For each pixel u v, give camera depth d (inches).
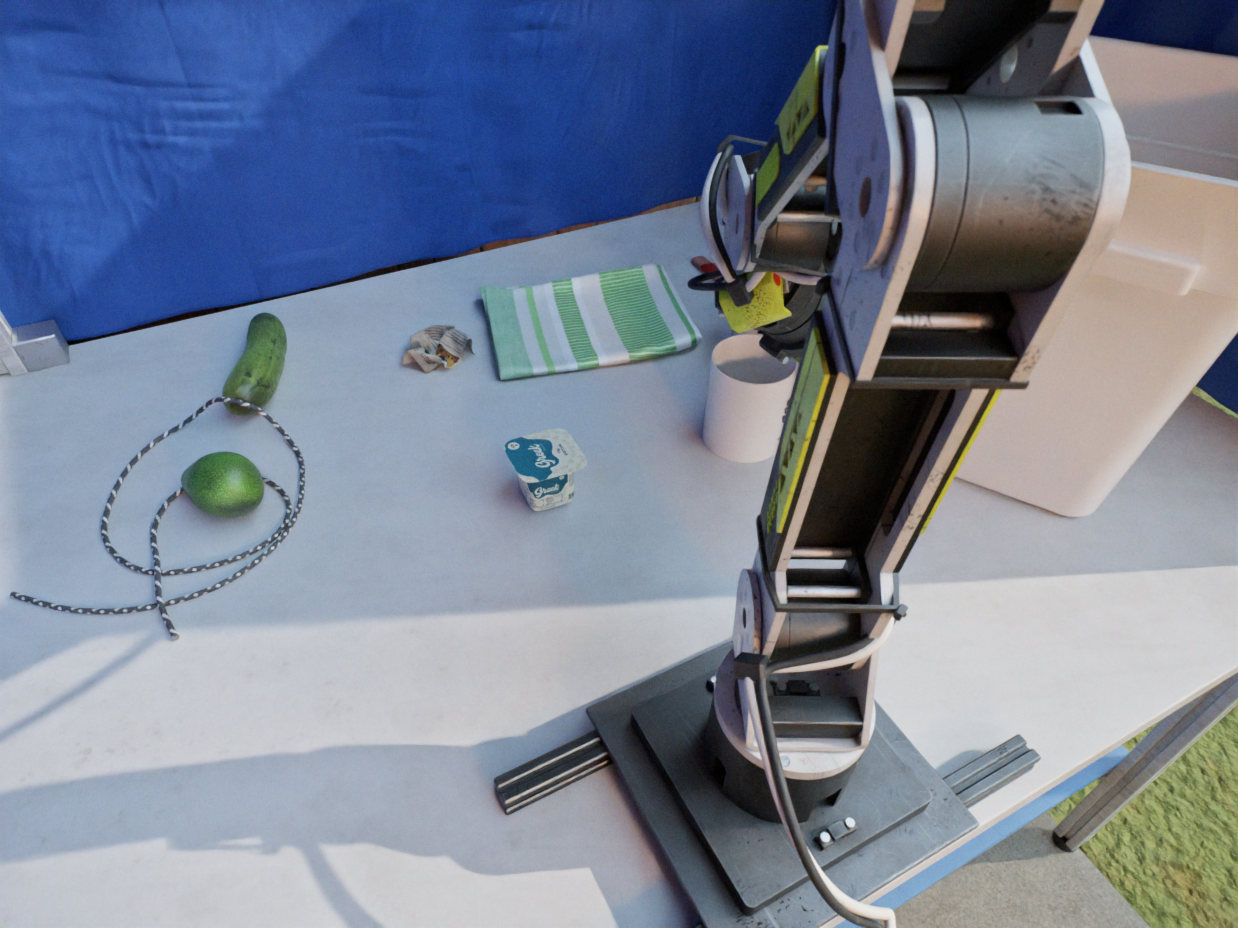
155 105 31.58
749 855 18.74
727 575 26.77
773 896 18.16
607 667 24.16
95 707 23.00
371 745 22.27
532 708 23.15
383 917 19.18
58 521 28.06
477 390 33.68
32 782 21.43
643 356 34.94
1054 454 27.30
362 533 27.86
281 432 30.94
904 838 19.66
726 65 42.30
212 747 22.18
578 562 27.07
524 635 24.94
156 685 23.53
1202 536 28.38
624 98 40.55
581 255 41.94
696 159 45.42
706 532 28.14
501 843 20.43
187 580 26.29
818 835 18.92
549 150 40.62
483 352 35.63
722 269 20.10
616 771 21.84
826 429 12.44
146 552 27.11
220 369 34.42
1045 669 24.37
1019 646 24.95
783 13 41.67
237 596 25.85
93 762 21.84
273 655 24.30
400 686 23.60
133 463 30.00
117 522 28.06
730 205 20.20
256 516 28.36
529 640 24.81
